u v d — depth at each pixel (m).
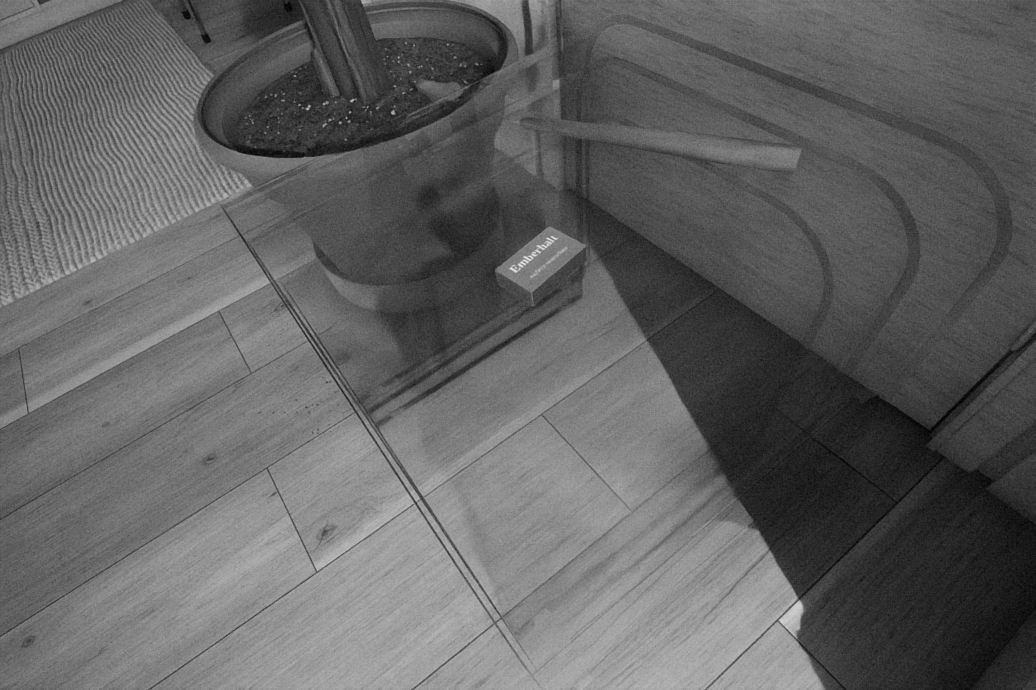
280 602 0.715
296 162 0.682
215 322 1.047
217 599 0.728
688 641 0.629
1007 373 0.583
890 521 0.678
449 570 0.712
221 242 1.196
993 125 0.489
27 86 1.874
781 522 0.694
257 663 0.674
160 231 1.251
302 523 0.777
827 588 0.643
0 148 1.610
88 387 0.989
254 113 0.866
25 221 1.341
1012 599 0.609
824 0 0.549
